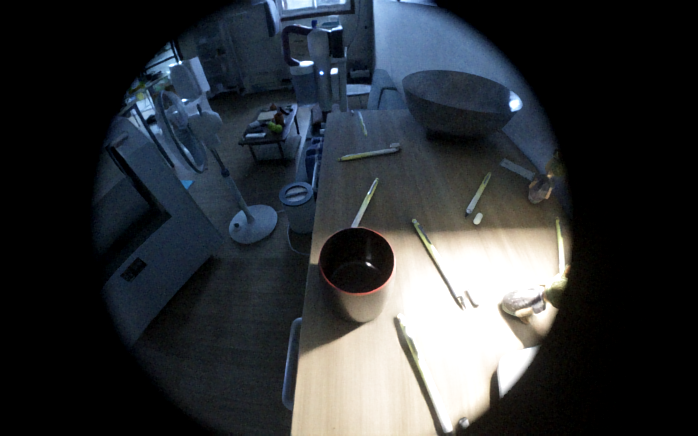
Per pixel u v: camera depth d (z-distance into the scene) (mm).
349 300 189
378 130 510
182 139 836
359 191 379
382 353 218
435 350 214
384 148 458
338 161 442
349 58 3206
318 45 654
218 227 1525
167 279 1080
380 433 172
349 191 382
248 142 1676
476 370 195
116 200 780
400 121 532
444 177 383
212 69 3269
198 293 1204
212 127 926
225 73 3140
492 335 214
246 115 2794
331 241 232
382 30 2016
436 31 788
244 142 1683
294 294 1158
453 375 196
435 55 848
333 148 476
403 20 1235
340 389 200
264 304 1135
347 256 277
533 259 263
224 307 1140
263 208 1561
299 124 2437
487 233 299
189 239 1132
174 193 973
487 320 225
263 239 1418
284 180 1797
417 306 246
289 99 3004
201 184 1886
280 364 943
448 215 327
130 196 831
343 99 812
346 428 178
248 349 993
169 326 1083
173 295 1142
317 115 1905
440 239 301
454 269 270
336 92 772
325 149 476
